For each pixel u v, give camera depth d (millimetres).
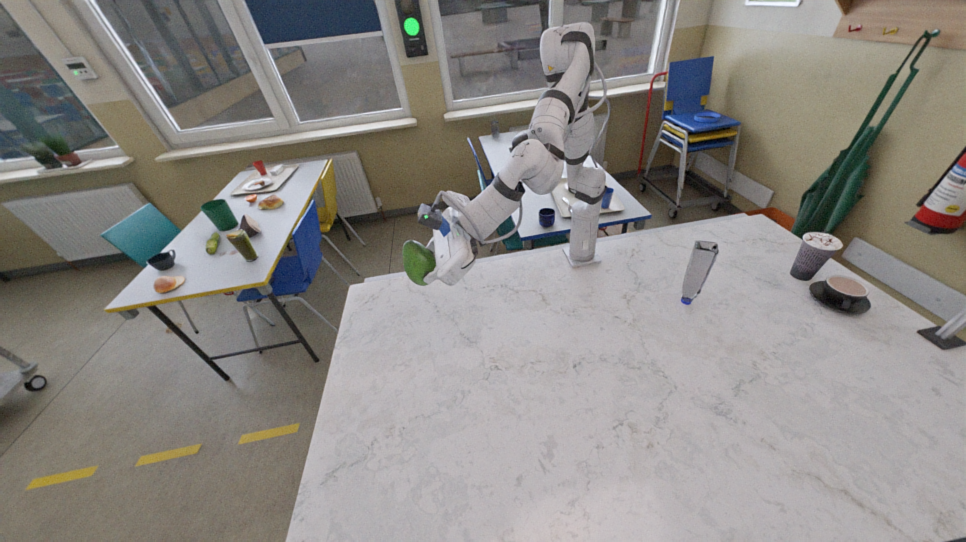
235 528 1508
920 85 1717
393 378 943
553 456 753
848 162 1997
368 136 3003
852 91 1993
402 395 901
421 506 702
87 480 1731
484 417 835
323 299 2622
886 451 707
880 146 1911
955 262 1705
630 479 706
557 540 641
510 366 939
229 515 1549
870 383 817
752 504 657
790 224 2470
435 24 2644
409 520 686
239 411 1948
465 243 648
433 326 1077
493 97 3053
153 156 2825
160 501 1622
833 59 2059
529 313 1083
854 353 880
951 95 1622
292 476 1652
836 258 2234
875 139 1880
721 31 2792
